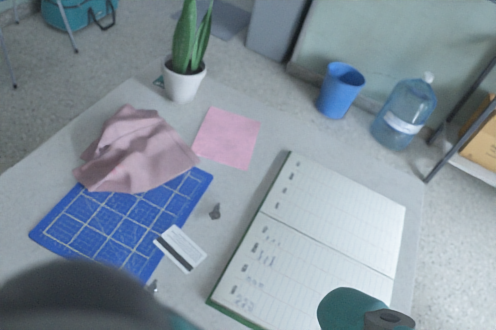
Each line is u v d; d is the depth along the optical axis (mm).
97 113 816
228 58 2482
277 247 679
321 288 641
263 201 757
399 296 679
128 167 696
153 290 567
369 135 2274
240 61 2492
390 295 663
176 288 592
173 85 852
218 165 798
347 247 716
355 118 2362
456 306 1566
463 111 2182
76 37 2252
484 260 1794
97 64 2115
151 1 2800
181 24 753
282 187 782
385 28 2083
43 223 606
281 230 707
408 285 701
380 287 670
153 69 974
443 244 1803
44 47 2110
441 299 1574
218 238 676
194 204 711
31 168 676
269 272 640
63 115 1781
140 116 829
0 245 563
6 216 599
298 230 717
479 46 1920
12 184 643
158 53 2333
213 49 2517
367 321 135
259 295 606
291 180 802
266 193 774
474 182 2220
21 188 642
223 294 593
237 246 672
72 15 2161
